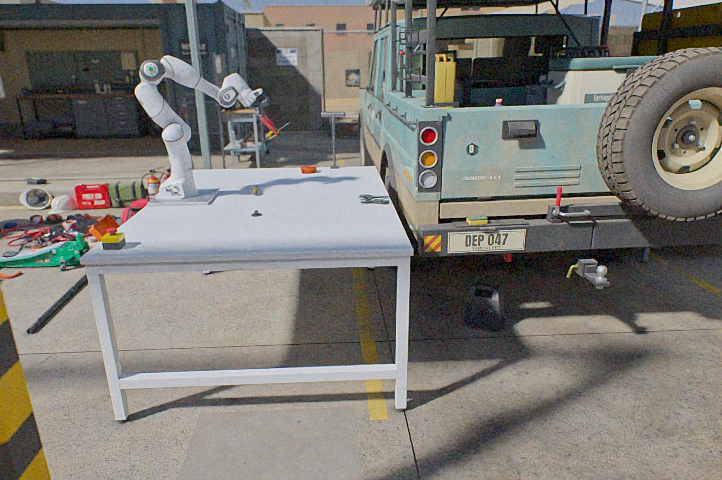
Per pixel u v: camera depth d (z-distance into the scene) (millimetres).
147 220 2491
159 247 2123
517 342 2910
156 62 2616
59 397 2469
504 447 2122
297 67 11479
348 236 2234
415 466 2027
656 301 3385
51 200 5709
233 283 3726
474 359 2749
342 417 2310
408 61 3278
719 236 2741
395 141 3482
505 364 2701
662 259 4093
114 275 3888
